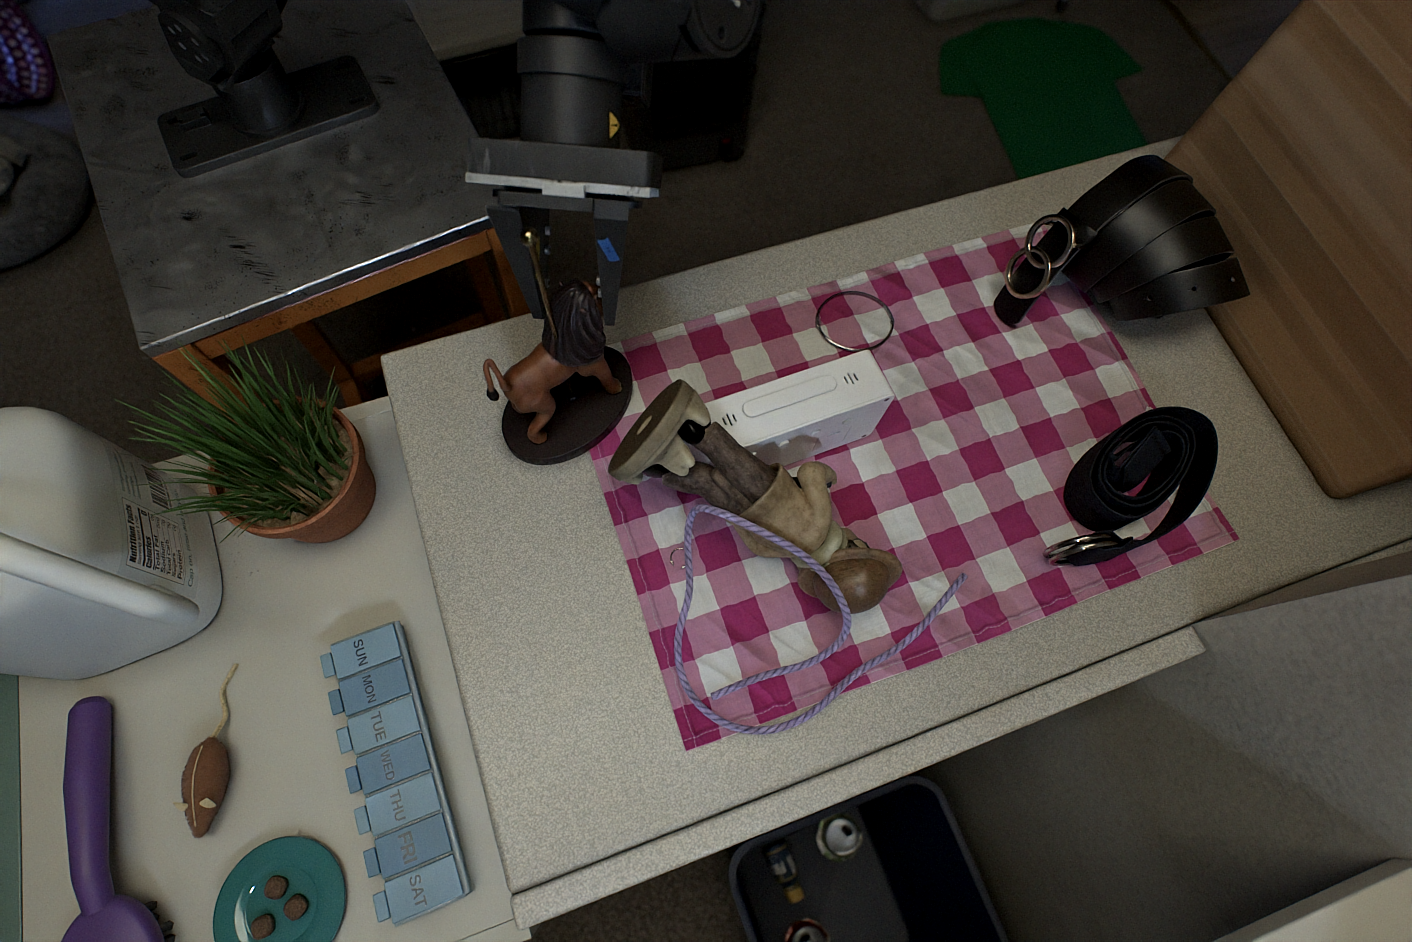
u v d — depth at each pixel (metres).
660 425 0.433
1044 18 2.092
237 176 0.668
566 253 1.733
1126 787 0.667
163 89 0.704
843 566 0.478
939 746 0.491
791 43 2.018
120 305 1.641
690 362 0.591
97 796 0.522
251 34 0.583
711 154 1.806
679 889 1.257
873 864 1.277
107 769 0.537
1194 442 0.538
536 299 0.470
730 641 0.511
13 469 0.446
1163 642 0.522
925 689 0.505
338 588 0.615
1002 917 1.043
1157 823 0.640
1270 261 0.563
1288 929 0.406
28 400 1.549
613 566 0.529
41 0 1.980
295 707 0.579
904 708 0.499
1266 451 0.581
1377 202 0.485
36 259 1.678
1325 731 0.454
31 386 1.561
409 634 0.603
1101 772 0.697
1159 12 2.117
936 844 1.024
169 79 0.709
